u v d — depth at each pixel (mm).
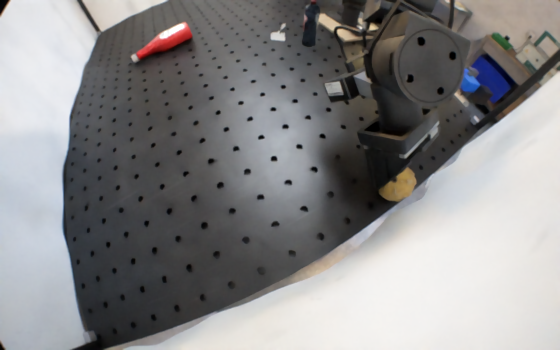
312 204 308
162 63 448
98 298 225
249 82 408
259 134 354
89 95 413
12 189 158
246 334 123
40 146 251
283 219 298
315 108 382
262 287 258
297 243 284
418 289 78
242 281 261
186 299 244
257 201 307
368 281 134
